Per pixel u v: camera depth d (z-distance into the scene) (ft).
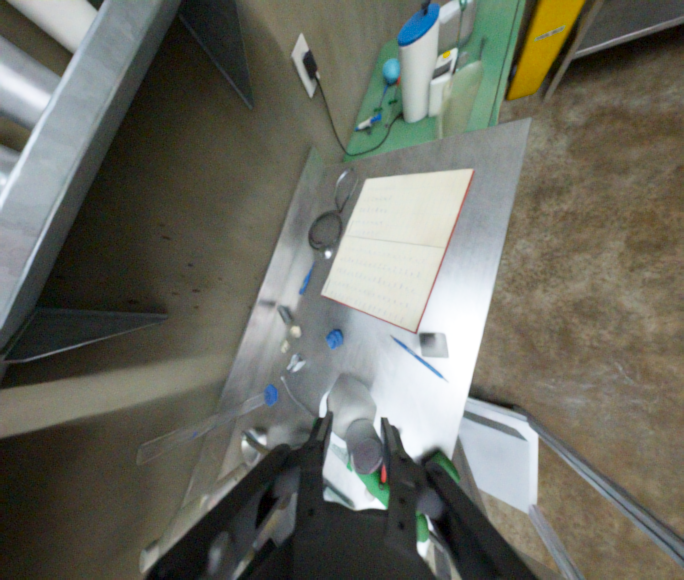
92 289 0.778
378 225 1.313
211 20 0.794
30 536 0.763
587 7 2.916
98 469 0.919
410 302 1.056
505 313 2.967
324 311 1.429
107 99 0.412
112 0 0.386
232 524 0.187
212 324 1.280
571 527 2.108
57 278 0.695
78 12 0.436
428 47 1.266
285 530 1.141
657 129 2.557
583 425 2.266
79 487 0.871
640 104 2.714
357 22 1.845
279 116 1.352
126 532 1.093
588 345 2.415
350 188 1.624
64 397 0.773
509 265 3.099
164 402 1.124
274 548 1.111
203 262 1.138
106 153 0.729
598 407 2.240
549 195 3.044
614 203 2.614
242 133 1.159
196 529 0.175
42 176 0.366
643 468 1.962
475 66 1.542
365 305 1.206
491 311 3.072
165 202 0.920
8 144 0.560
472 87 1.508
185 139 0.929
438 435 0.864
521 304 2.890
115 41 0.402
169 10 0.590
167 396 1.131
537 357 2.644
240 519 0.196
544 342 2.645
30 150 0.349
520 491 1.920
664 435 1.947
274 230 1.560
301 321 1.533
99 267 0.781
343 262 1.400
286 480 0.270
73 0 0.428
